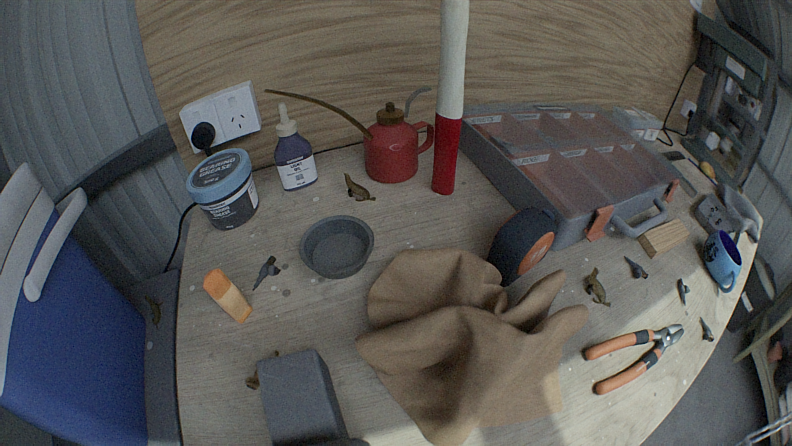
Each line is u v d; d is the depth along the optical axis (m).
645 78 0.534
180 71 0.279
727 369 0.865
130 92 0.281
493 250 0.304
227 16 0.251
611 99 0.580
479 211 0.398
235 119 0.355
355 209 0.401
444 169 0.382
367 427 0.234
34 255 0.110
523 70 0.472
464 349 0.225
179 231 0.454
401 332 0.225
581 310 0.223
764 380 0.506
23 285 0.086
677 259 0.342
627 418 0.212
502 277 0.311
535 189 0.341
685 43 0.413
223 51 0.291
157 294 0.376
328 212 0.399
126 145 0.338
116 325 0.257
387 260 0.348
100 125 0.280
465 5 0.210
